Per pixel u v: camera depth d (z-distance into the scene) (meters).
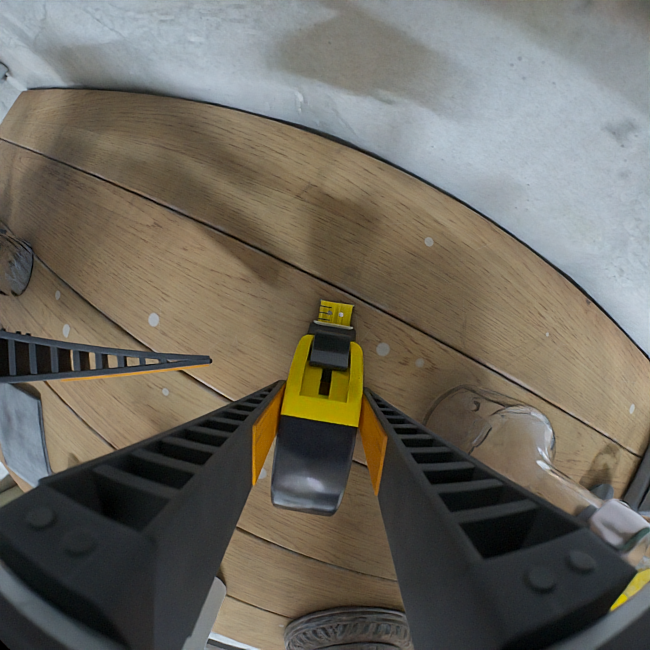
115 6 0.094
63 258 0.219
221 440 0.062
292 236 0.219
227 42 0.141
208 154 0.222
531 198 0.170
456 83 0.115
